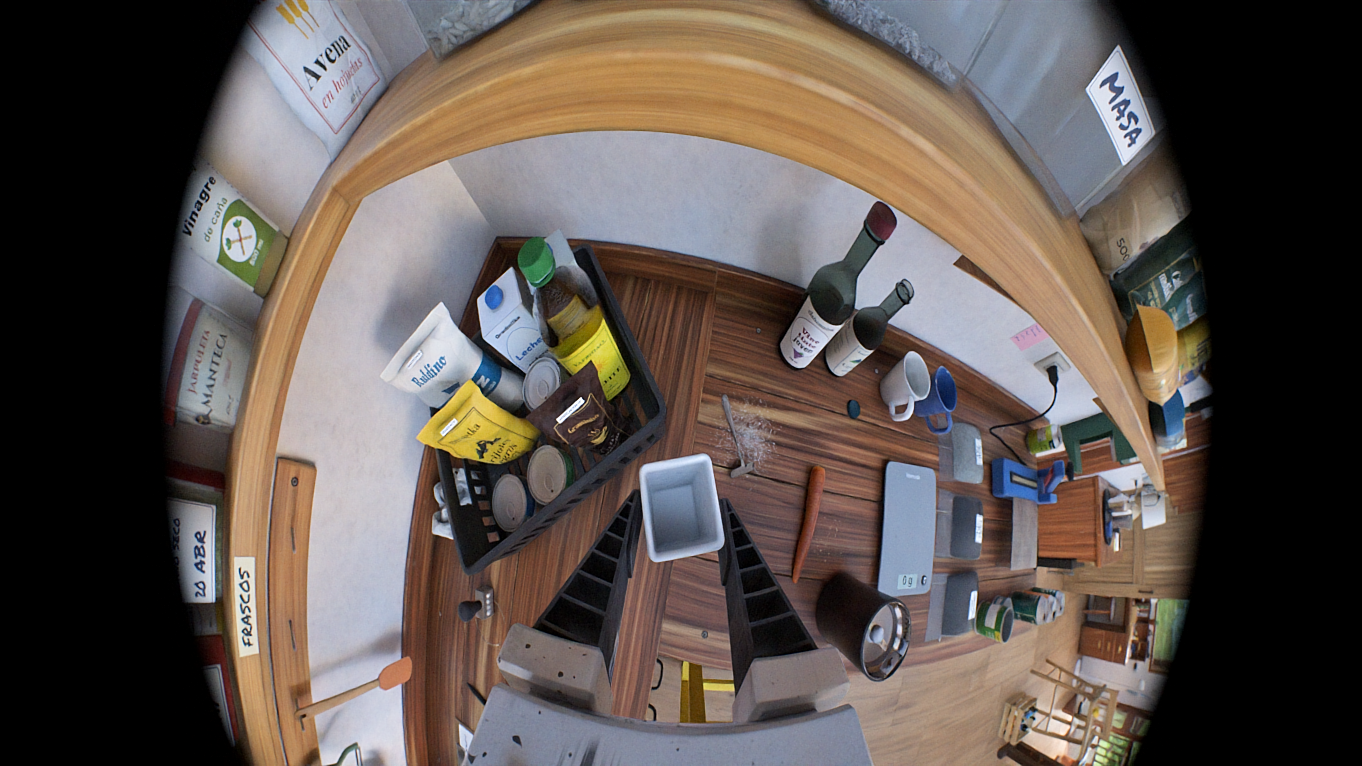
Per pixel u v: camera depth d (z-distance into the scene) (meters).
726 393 0.476
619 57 0.053
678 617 0.389
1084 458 0.488
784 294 0.463
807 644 0.061
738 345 0.498
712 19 0.059
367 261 0.214
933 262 0.288
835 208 0.300
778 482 0.439
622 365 0.402
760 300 0.499
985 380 0.408
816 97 0.051
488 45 0.073
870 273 0.366
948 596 0.359
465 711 0.316
